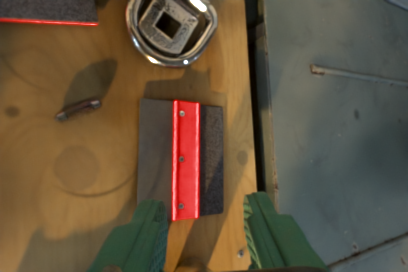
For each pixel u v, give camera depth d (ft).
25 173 0.515
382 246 1.070
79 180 0.563
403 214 1.191
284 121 0.857
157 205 0.343
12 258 0.496
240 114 0.793
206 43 0.689
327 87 0.985
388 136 1.179
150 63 0.663
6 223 0.495
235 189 0.763
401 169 1.214
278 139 0.838
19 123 0.518
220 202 0.722
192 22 0.661
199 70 0.733
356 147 1.049
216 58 0.765
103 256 0.240
